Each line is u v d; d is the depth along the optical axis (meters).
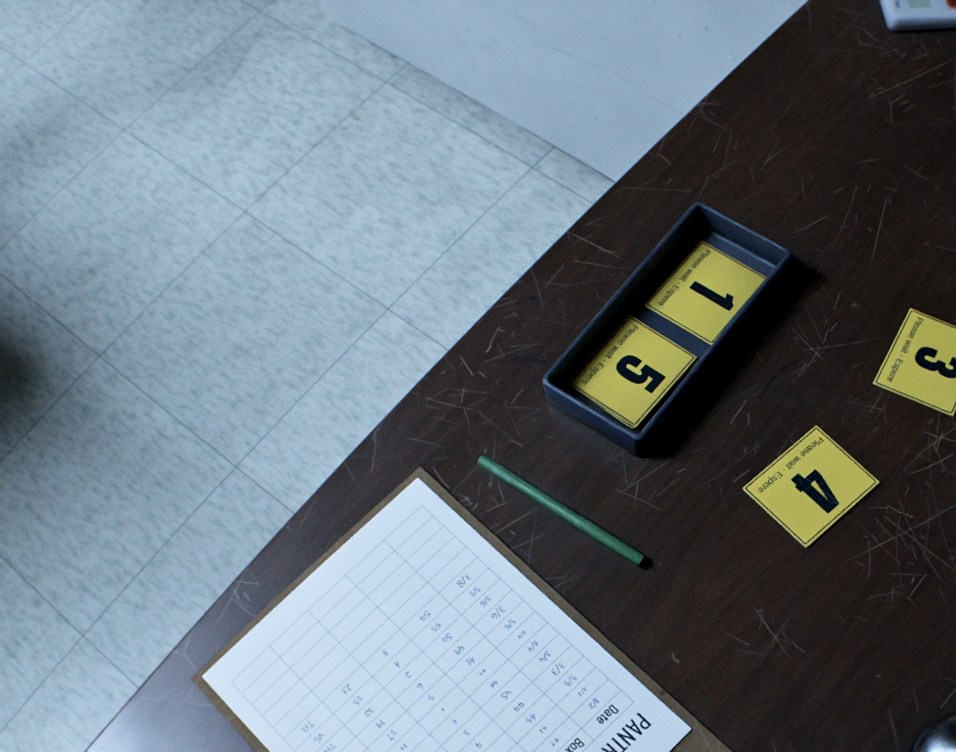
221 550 1.912
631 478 1.102
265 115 2.200
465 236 2.095
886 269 1.170
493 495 1.099
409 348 2.024
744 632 1.054
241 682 1.040
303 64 2.239
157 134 2.195
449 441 1.117
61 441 1.982
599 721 1.026
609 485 1.100
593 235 1.187
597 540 1.076
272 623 1.057
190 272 2.086
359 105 2.200
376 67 2.230
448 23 2.002
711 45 1.666
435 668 1.042
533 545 1.083
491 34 1.955
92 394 2.010
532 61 1.947
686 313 1.149
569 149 2.082
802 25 1.275
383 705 1.032
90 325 2.056
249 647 1.050
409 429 1.121
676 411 1.114
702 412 1.122
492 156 2.151
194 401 2.000
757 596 1.065
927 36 1.269
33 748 1.808
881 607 1.060
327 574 1.071
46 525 1.932
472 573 1.070
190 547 1.914
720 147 1.220
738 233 1.161
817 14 1.280
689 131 1.228
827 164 1.212
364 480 1.105
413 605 1.061
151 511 1.936
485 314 1.160
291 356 2.024
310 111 2.199
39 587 1.896
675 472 1.103
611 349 1.135
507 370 1.139
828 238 1.182
